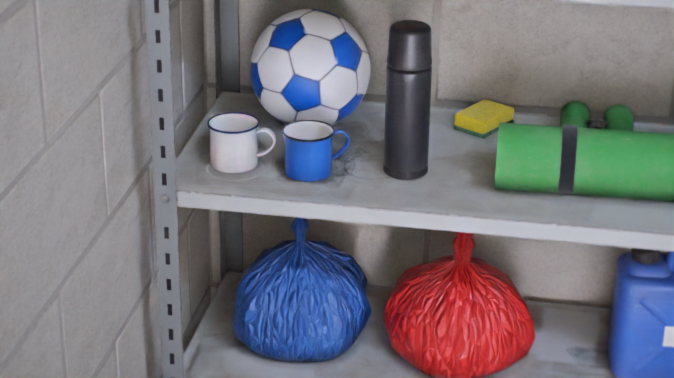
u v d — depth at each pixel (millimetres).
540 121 2663
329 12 2563
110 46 2211
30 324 1974
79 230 2138
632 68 2642
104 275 2281
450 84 2718
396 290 2629
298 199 2351
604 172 2313
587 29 2626
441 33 2678
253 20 2733
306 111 2516
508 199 2360
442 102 2738
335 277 2610
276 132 2601
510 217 2300
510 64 2680
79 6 2055
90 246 2203
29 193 1922
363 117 2670
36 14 1897
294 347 2595
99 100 2186
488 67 2690
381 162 2487
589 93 2677
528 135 2337
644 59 2631
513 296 2600
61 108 2016
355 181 2416
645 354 2562
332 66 2488
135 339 2484
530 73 2681
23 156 1893
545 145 2325
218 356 2657
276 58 2497
